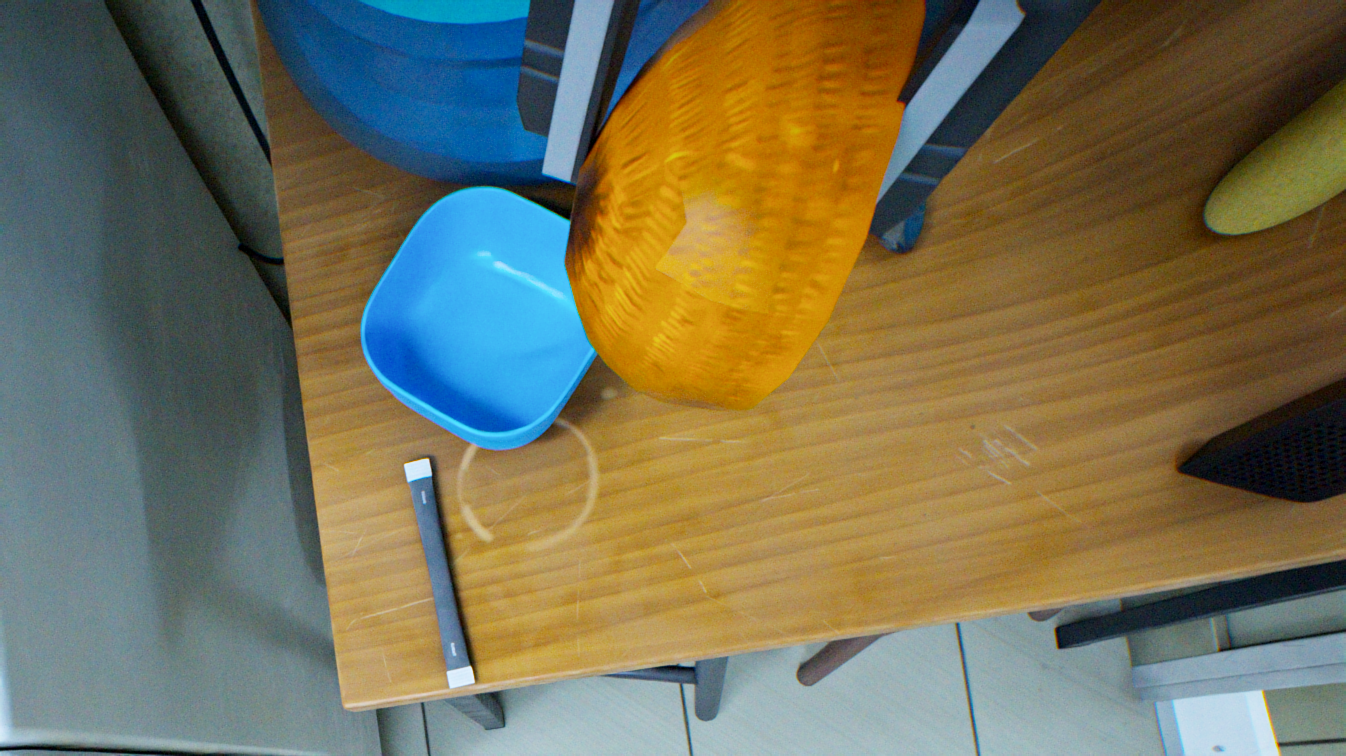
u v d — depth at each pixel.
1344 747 1.000
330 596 0.434
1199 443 0.370
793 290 0.126
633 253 0.130
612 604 0.409
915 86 0.116
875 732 1.072
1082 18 0.114
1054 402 0.378
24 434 0.394
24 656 0.371
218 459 0.657
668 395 0.151
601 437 0.411
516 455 0.418
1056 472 0.377
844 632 0.392
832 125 0.117
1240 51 0.376
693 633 0.402
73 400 0.444
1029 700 1.041
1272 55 0.374
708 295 0.127
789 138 0.117
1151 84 0.379
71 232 0.466
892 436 0.388
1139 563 0.371
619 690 1.127
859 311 0.392
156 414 0.550
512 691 1.151
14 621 0.368
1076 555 0.375
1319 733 1.002
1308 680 0.867
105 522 0.462
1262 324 0.369
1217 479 0.366
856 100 0.117
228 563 0.646
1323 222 0.369
